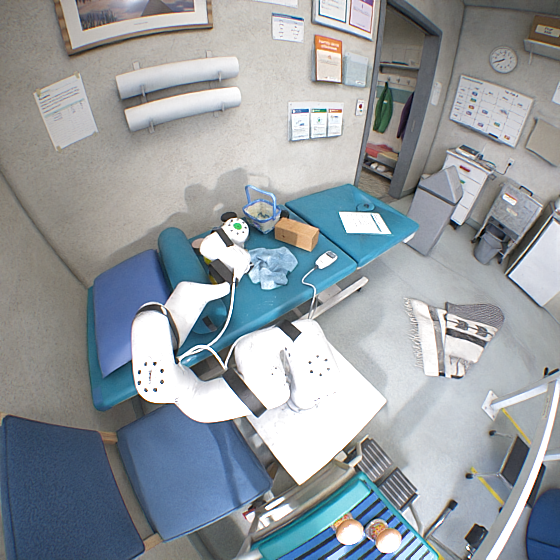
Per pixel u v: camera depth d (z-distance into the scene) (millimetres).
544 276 1248
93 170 713
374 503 405
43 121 431
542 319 1286
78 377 622
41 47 244
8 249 432
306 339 411
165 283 830
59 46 287
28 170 494
